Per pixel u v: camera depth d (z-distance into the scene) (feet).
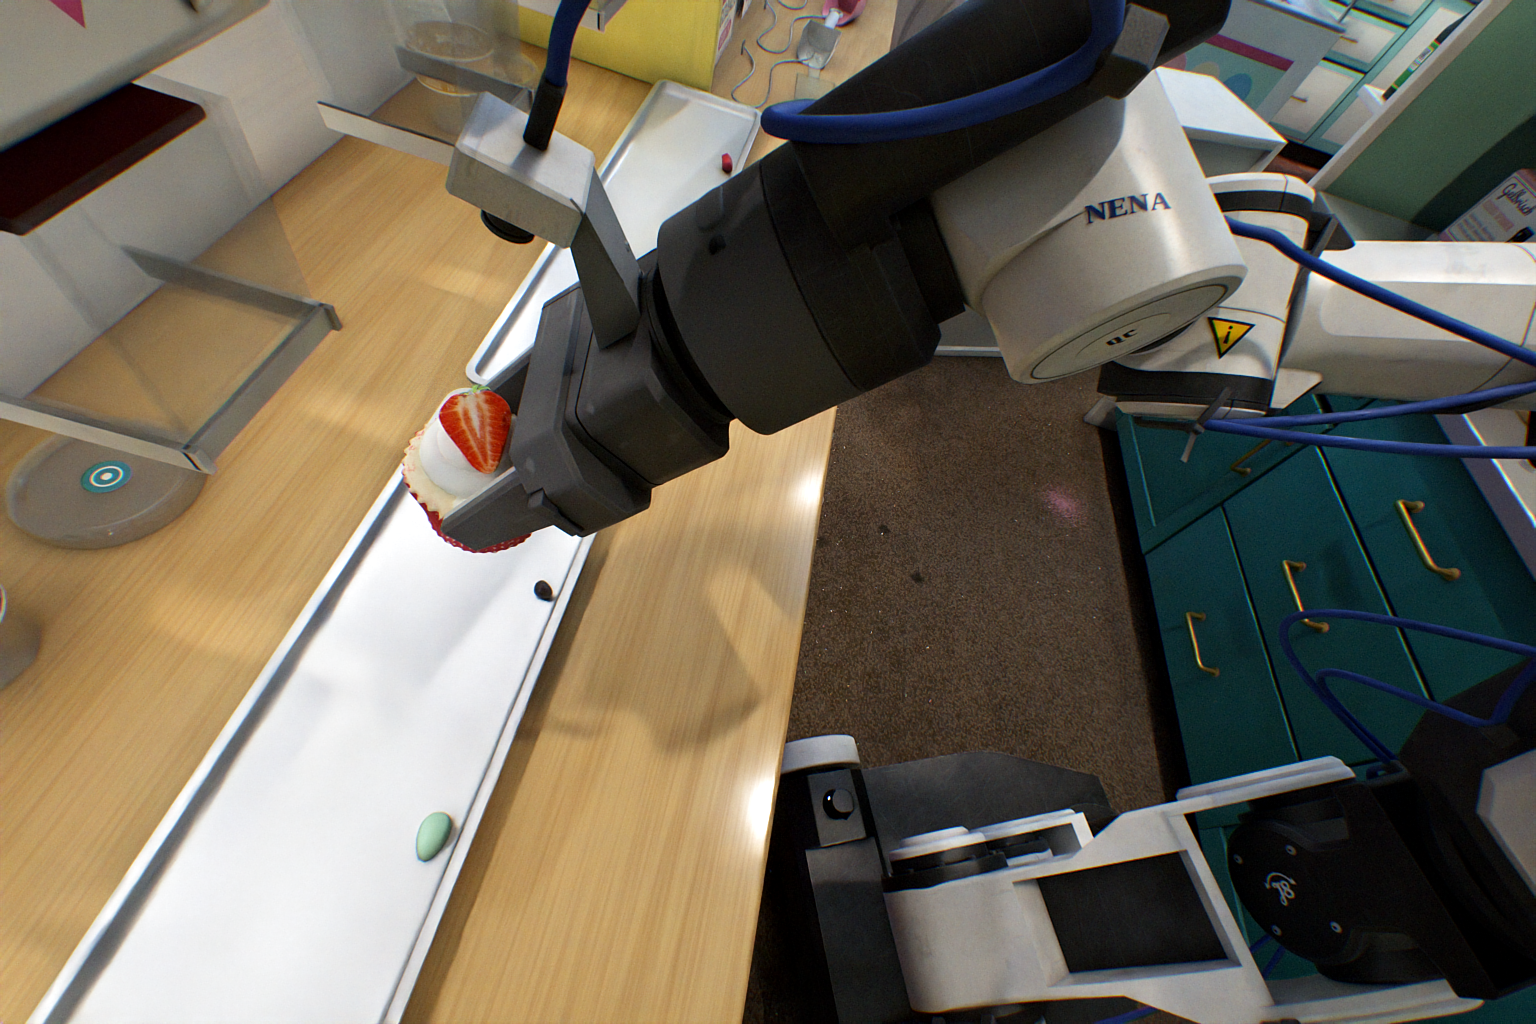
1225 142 5.247
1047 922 2.022
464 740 1.188
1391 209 4.605
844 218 0.542
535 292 1.868
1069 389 6.978
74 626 1.162
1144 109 0.540
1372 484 3.665
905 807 3.603
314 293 1.707
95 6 0.328
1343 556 3.716
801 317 0.633
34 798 1.020
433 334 1.719
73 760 1.057
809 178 0.520
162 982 0.929
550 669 1.306
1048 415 6.655
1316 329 1.163
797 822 3.377
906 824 3.554
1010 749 4.530
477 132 0.571
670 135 2.515
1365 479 3.713
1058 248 0.552
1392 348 1.140
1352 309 1.145
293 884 1.022
